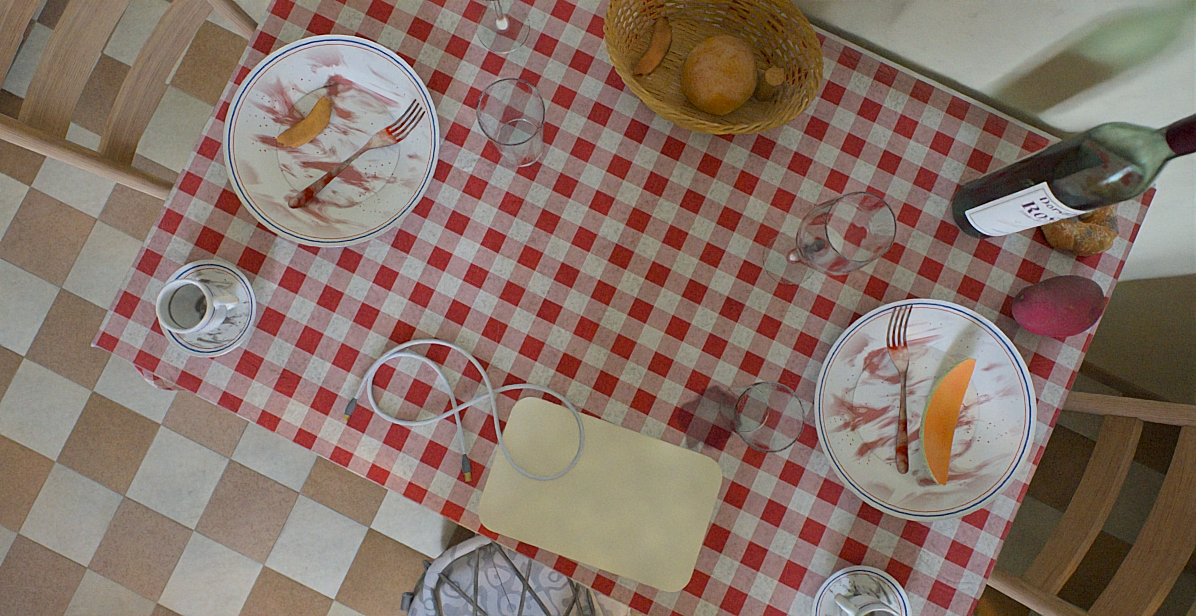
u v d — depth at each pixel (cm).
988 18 59.5
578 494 66.4
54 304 144.0
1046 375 67.4
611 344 67.5
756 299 67.8
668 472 66.5
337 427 67.0
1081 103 64.4
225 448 142.2
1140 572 72.3
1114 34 54.8
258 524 141.2
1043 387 67.3
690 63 65.0
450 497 66.6
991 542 66.3
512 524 66.2
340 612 140.1
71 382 143.0
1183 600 140.4
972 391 66.7
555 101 69.1
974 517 66.5
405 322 67.7
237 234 68.2
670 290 67.9
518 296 67.8
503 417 67.1
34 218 145.2
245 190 66.3
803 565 66.2
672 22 69.2
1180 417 75.6
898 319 65.9
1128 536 141.2
